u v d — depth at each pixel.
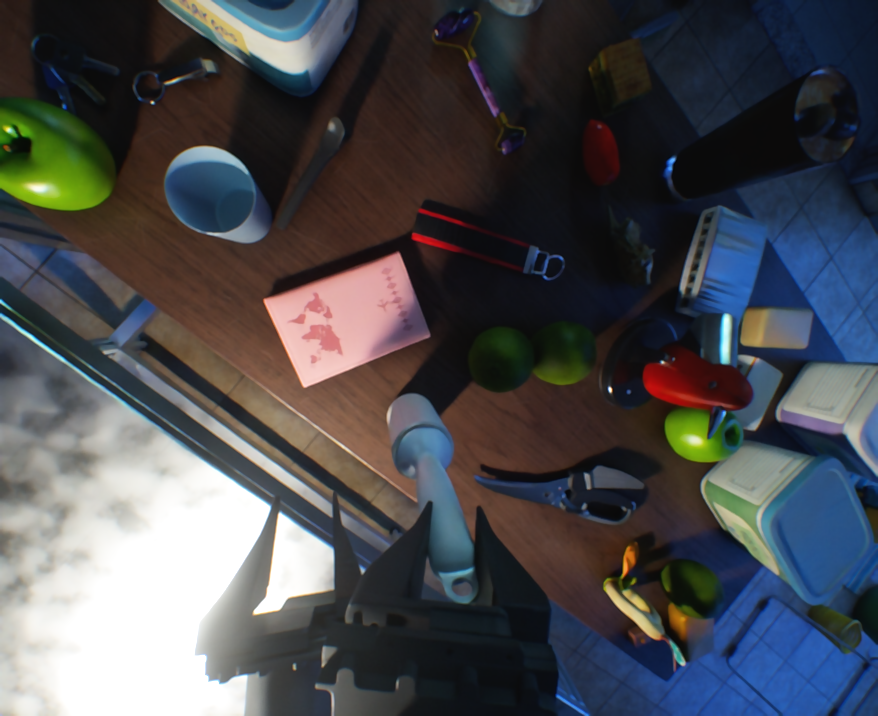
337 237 0.356
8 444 0.293
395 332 0.369
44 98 0.290
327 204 0.350
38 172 0.243
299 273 0.353
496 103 0.357
